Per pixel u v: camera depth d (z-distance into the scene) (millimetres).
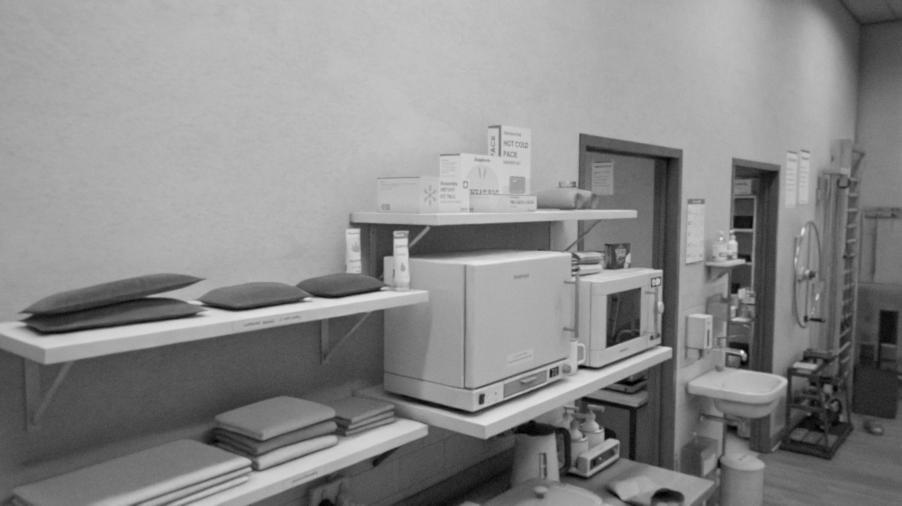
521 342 1746
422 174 2009
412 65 1953
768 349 5024
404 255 1620
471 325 1592
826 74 5930
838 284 6241
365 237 1847
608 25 2842
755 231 7357
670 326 3564
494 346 1656
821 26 5701
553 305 1858
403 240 1625
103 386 1333
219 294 1360
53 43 1234
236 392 1563
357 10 1784
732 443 5288
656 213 3577
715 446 3819
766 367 5039
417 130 1983
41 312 1093
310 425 1477
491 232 2286
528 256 1779
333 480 1778
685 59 3494
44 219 1237
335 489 1759
